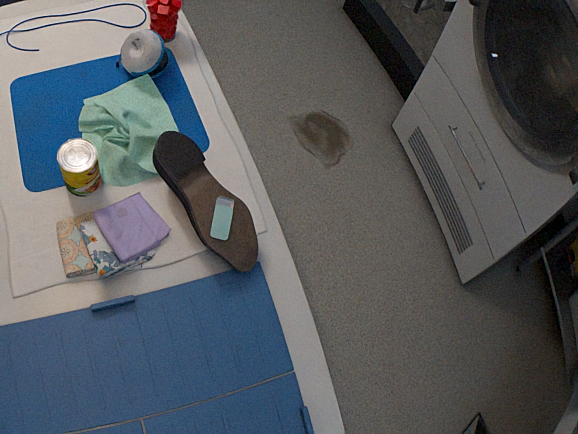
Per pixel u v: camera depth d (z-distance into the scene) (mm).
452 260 1682
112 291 893
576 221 1096
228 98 2190
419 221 1795
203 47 2357
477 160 1406
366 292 1685
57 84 1139
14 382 815
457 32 1343
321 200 1901
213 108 1071
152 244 917
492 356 1419
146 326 849
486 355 1431
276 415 740
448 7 1461
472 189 1466
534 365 1316
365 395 1483
